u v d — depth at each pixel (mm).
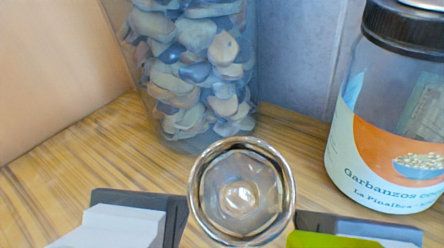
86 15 337
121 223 71
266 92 358
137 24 195
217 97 268
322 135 292
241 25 280
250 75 260
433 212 210
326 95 298
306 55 284
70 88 352
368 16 152
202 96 266
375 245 56
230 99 266
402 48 134
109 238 65
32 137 335
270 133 305
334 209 222
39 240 232
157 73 230
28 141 333
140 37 216
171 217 85
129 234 69
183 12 246
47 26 307
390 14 134
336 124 209
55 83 335
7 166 315
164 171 278
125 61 406
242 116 275
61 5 311
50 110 341
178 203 94
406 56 134
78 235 65
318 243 54
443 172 168
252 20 303
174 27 204
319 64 281
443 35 118
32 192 277
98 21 352
